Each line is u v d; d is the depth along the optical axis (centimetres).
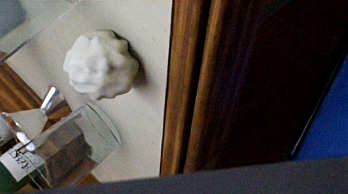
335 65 66.8
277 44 105.0
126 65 50.8
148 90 54.5
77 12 56.2
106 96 52.0
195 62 45.8
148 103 56.4
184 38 43.7
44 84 80.5
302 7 109.0
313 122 73.2
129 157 71.2
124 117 64.0
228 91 51.3
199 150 57.2
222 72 47.0
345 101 65.9
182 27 42.9
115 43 50.5
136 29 48.8
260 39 105.6
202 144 56.5
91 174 91.2
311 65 102.8
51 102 77.1
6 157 84.9
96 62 49.9
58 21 61.6
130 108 60.9
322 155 75.9
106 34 51.8
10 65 88.6
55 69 72.6
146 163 67.7
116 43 50.5
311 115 76.3
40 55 73.8
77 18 57.2
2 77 88.1
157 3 43.5
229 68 47.5
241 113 98.3
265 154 94.8
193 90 49.6
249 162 94.1
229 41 43.6
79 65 50.6
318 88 71.7
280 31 106.4
